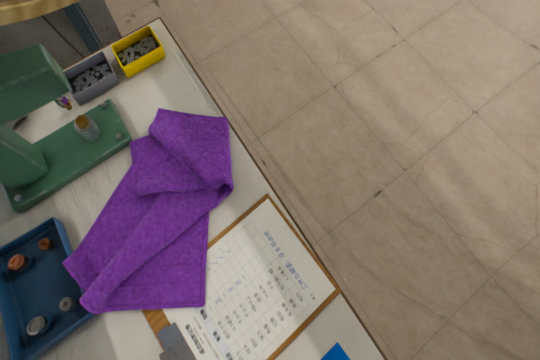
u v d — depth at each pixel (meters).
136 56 0.767
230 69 1.716
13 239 0.614
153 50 0.745
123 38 0.805
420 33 1.828
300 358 0.544
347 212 1.426
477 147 1.555
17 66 0.486
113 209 0.634
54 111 0.723
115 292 0.575
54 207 0.638
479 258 1.354
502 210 1.435
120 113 0.722
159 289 0.576
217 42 1.785
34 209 0.636
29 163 0.592
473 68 1.738
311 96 1.656
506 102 1.655
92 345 0.546
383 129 1.587
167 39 0.804
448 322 1.259
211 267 0.595
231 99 1.645
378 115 1.617
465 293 1.301
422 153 1.539
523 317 1.273
